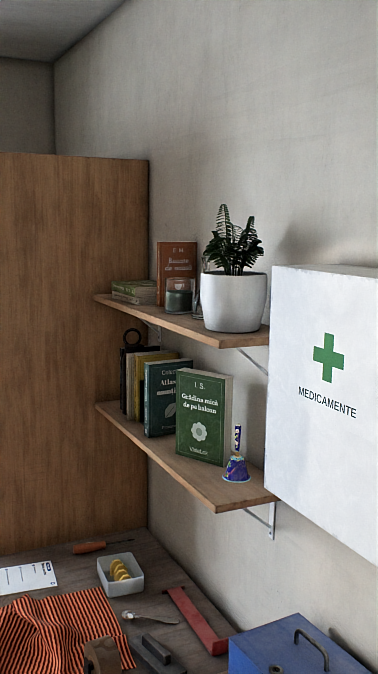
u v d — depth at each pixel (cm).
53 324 204.9
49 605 178.0
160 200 203.6
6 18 240.8
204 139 174.1
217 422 158.2
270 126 145.0
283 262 143.8
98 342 212.4
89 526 222.2
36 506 212.7
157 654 154.2
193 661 157.5
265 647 127.9
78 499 218.8
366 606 125.6
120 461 223.2
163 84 195.9
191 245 181.0
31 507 212.0
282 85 139.8
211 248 143.8
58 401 209.9
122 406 201.3
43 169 195.5
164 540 219.2
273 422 123.1
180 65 184.5
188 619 172.4
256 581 164.1
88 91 262.8
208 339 135.4
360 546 102.2
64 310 205.7
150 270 214.9
